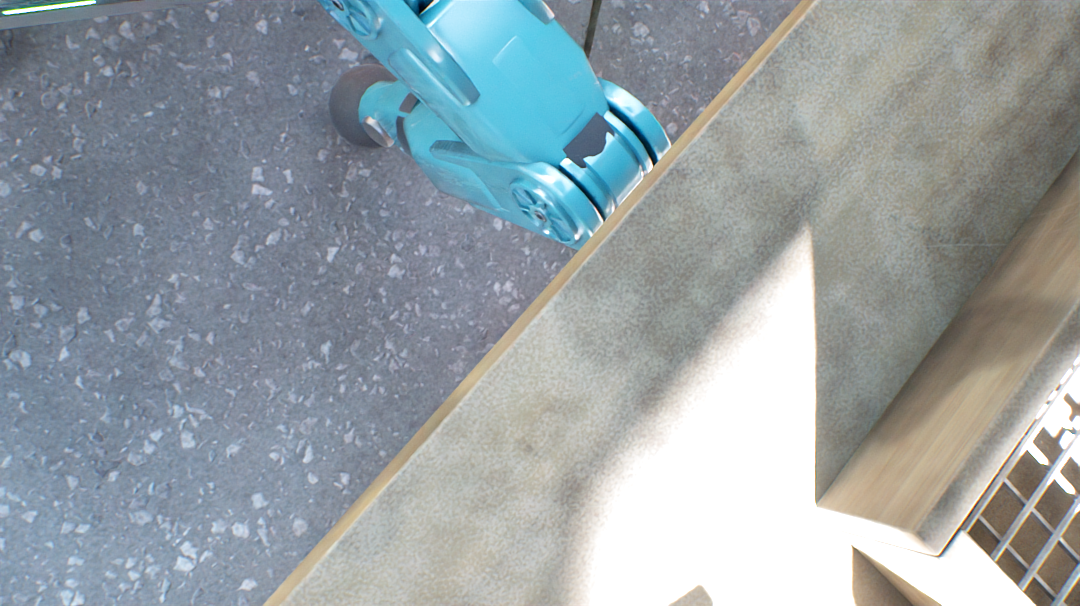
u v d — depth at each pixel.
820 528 0.621
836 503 0.607
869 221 0.628
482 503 0.564
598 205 0.642
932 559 0.565
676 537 0.595
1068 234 0.622
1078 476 0.672
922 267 0.638
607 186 0.641
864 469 0.610
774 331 0.611
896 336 0.634
